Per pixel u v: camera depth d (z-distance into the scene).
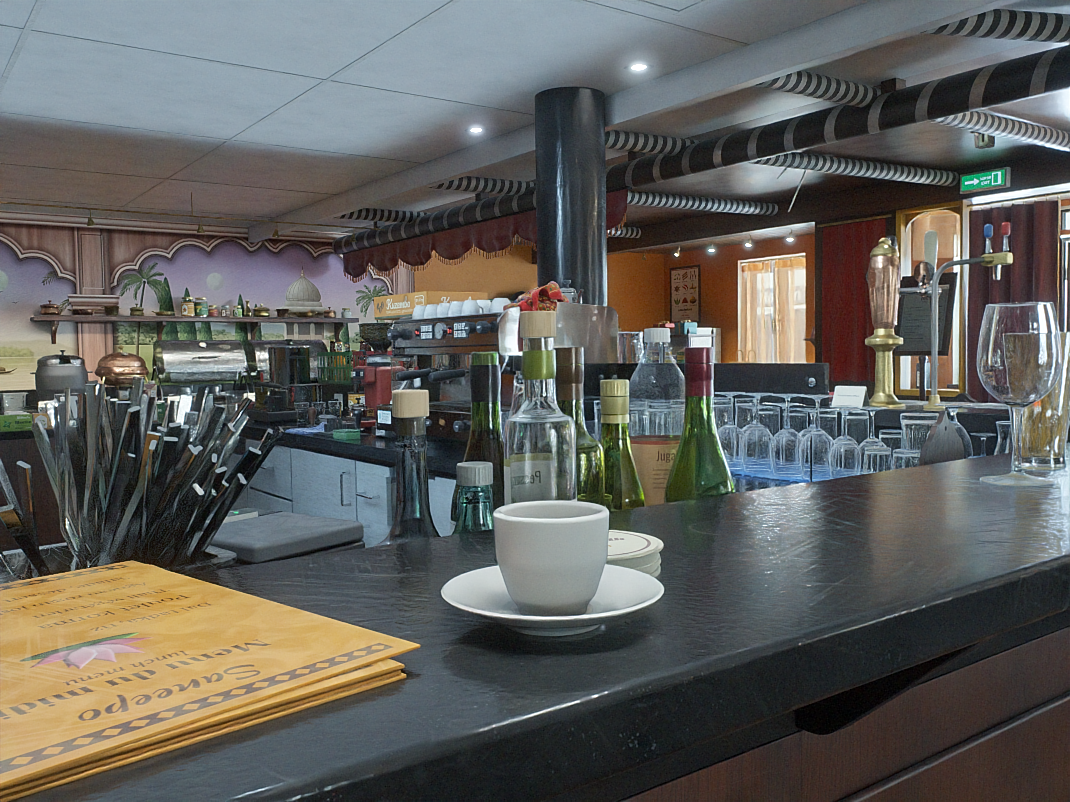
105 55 3.311
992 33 2.956
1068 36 3.009
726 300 9.725
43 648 0.445
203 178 5.602
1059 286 5.342
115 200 6.325
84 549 0.731
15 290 6.723
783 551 0.669
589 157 3.824
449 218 6.512
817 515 0.811
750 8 2.956
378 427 3.187
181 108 4.028
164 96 3.839
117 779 0.322
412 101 3.976
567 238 3.824
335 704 0.389
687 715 0.426
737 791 0.791
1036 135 4.490
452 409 2.956
